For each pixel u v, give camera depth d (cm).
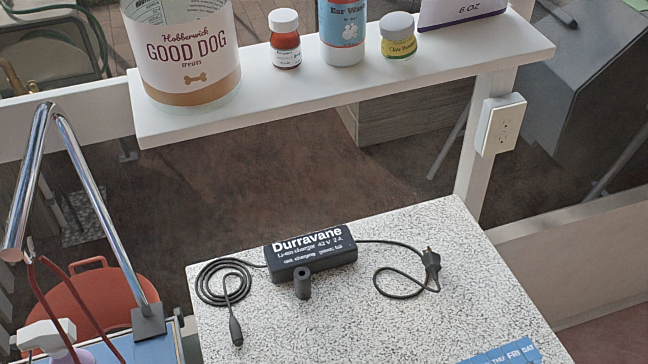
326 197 238.3
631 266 180.0
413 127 261.4
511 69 101.2
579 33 149.9
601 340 189.3
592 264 170.0
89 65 225.7
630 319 194.6
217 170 251.4
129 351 102.4
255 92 71.2
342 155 256.5
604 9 147.1
